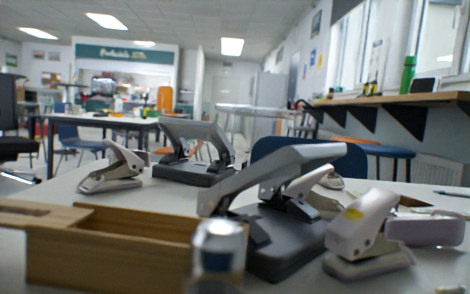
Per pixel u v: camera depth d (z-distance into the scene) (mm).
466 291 295
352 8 3352
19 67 11897
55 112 2872
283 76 6793
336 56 4111
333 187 676
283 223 372
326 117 4023
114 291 243
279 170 336
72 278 246
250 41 8478
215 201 323
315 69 4695
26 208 288
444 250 395
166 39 9191
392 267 323
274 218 387
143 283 239
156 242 234
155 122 2512
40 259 247
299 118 4953
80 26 8424
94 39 9817
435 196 702
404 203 595
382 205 304
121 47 9852
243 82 12285
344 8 3591
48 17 7747
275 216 395
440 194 728
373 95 2104
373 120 2713
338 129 3573
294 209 395
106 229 303
